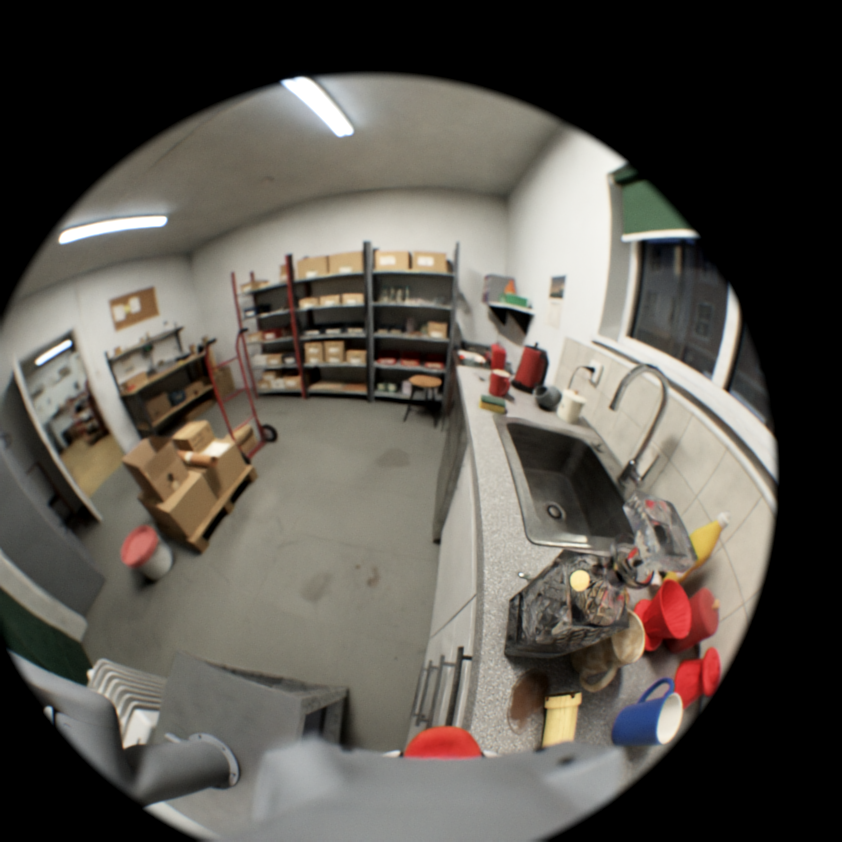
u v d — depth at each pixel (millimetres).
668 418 313
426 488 1754
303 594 1159
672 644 118
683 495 256
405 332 2443
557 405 862
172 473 1167
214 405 3227
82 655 441
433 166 838
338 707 641
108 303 1214
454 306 1894
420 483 1796
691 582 170
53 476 1071
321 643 961
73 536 937
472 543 591
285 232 1866
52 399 2316
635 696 103
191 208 879
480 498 461
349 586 1201
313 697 342
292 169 818
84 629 615
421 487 1763
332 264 1865
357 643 966
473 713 183
